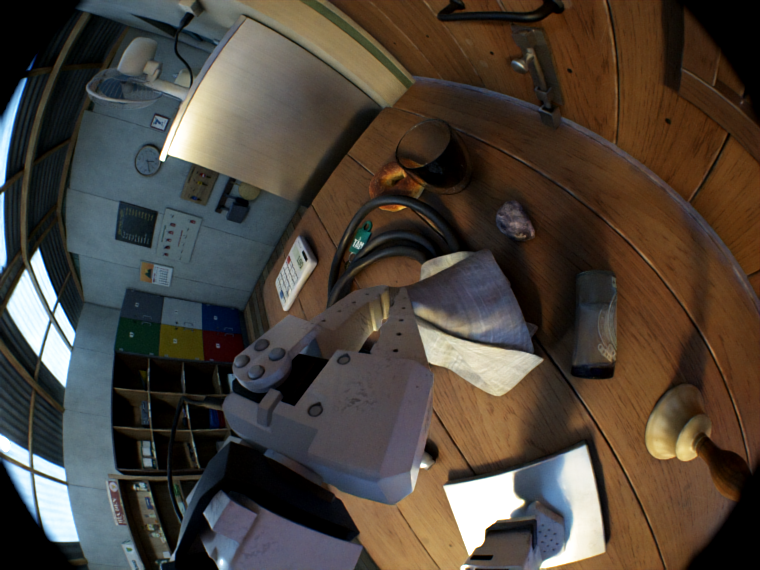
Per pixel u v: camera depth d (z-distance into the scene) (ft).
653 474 0.270
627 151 0.491
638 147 0.420
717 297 0.238
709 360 0.235
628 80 0.246
